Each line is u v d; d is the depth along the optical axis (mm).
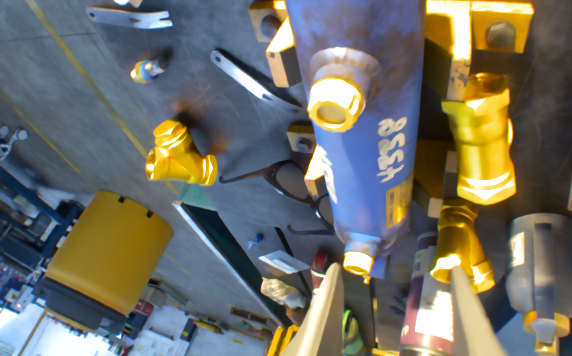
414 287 438
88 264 3185
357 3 148
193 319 9513
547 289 291
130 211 3524
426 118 318
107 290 3198
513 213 382
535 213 369
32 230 4019
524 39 218
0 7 1780
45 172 3890
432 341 384
